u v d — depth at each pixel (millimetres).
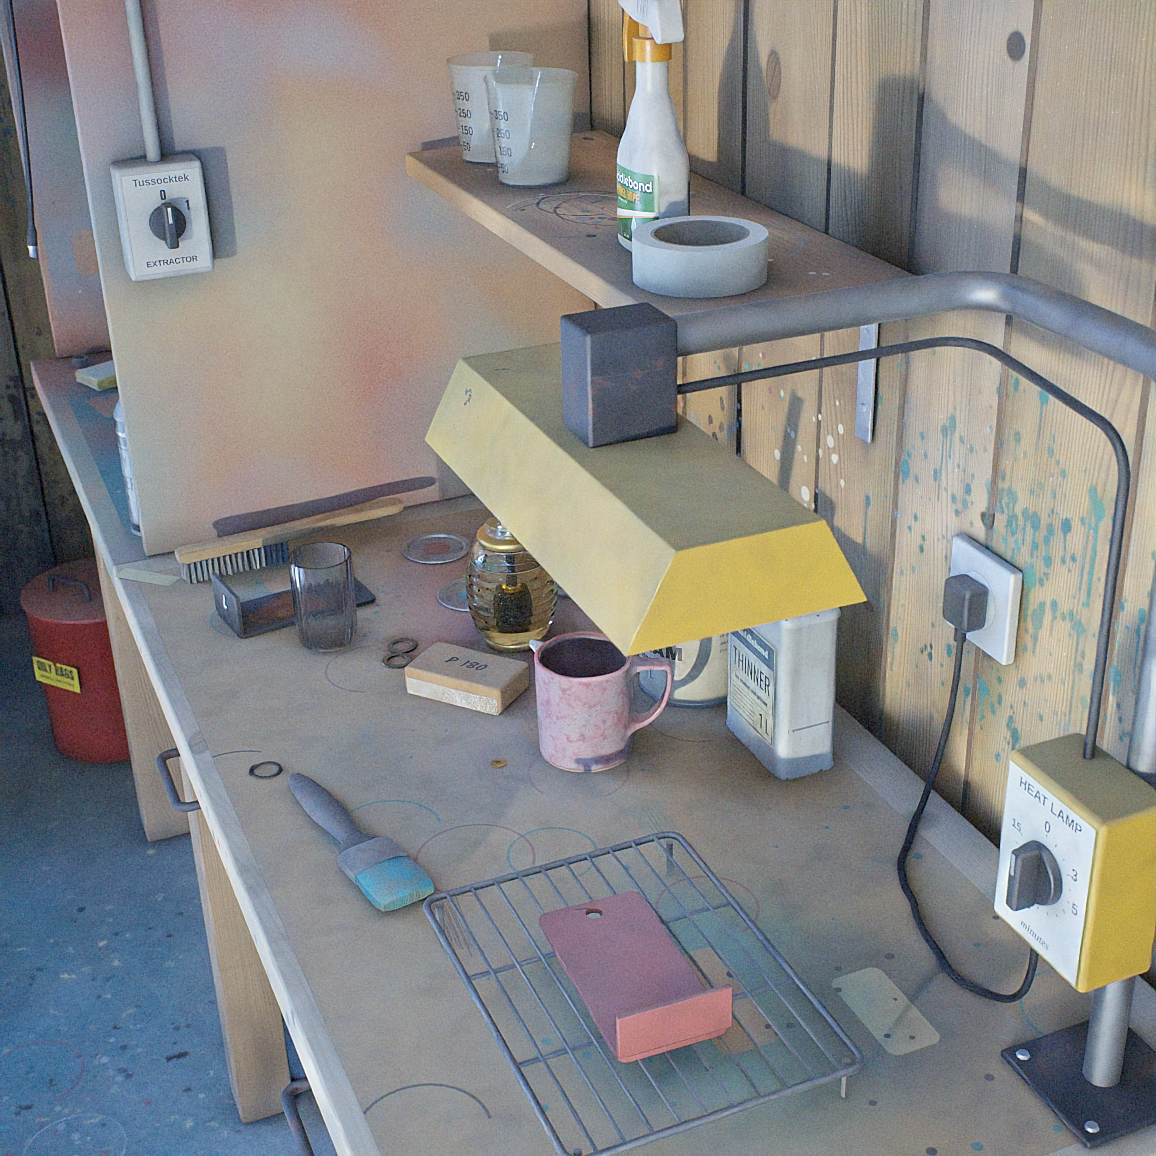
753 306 1042
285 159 1849
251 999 2254
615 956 1247
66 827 2991
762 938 1270
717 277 1356
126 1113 2363
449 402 1167
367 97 1857
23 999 2584
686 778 1532
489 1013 1204
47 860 2904
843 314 1059
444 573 1918
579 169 1773
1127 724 1269
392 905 1362
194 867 2875
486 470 1094
